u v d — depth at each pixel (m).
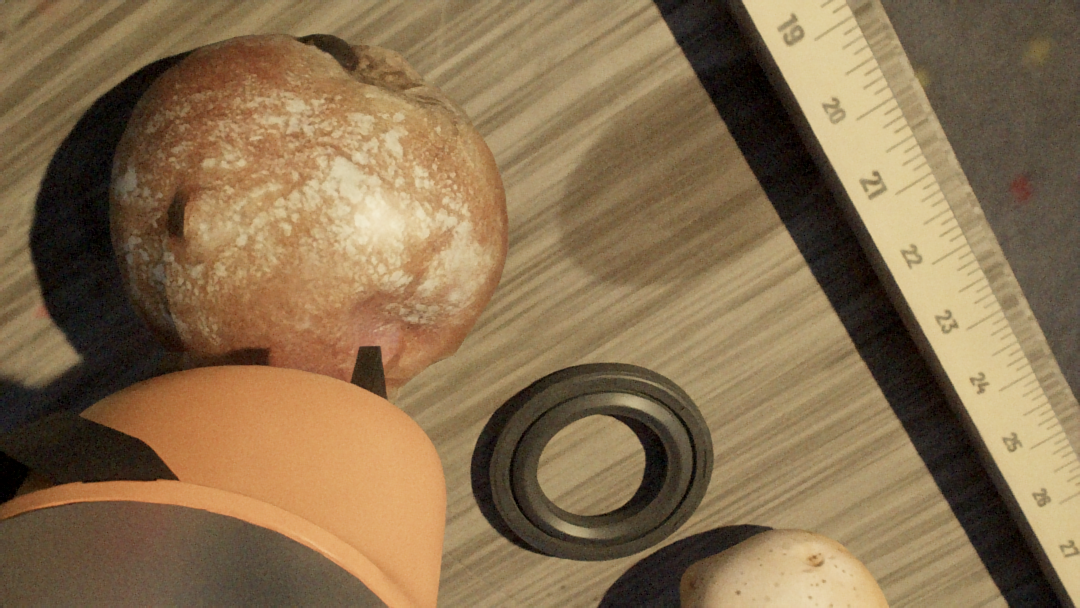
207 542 0.141
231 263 0.252
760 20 0.281
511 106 0.307
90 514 0.142
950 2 1.124
